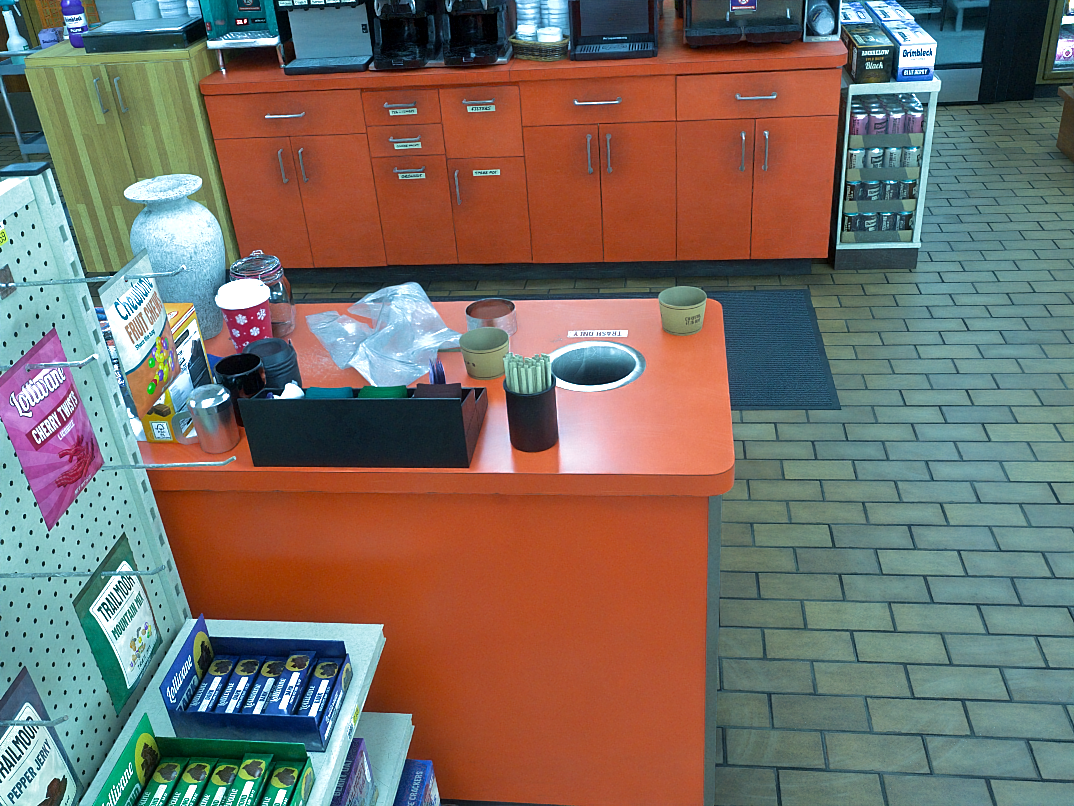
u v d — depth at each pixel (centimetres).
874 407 325.4
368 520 165.3
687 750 183.6
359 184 408.4
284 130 400.7
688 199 395.7
